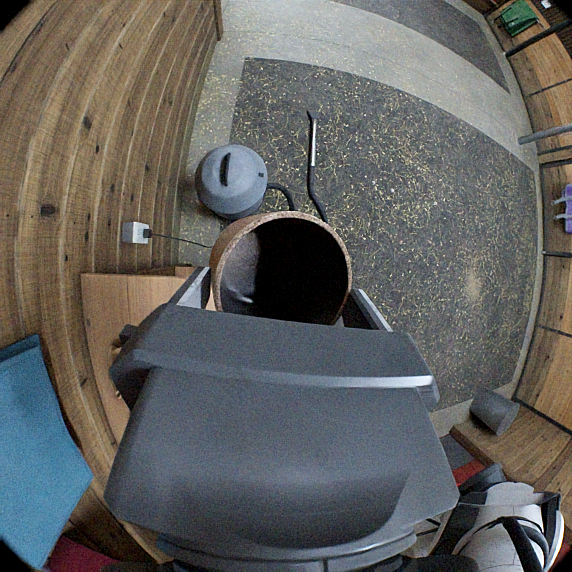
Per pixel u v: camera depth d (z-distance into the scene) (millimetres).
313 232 141
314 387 58
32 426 163
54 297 348
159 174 877
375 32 1237
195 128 1210
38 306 294
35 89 141
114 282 463
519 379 2147
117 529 321
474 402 1932
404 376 62
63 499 156
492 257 1720
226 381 54
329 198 1411
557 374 1538
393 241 1520
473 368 1877
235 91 1203
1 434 96
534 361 1962
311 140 1311
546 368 1738
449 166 1519
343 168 1396
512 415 1520
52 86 179
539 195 1807
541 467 900
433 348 1719
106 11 167
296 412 50
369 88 1330
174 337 59
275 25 1124
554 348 1671
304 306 169
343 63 1267
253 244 179
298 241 180
